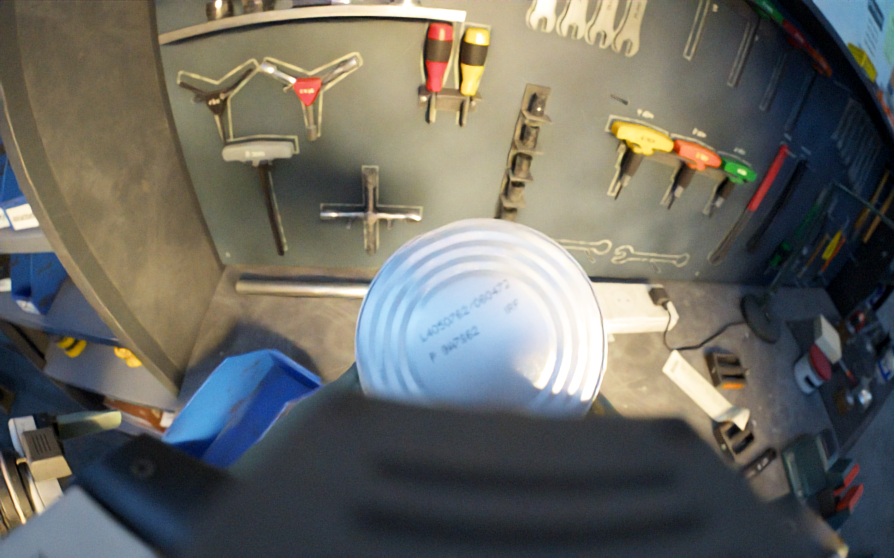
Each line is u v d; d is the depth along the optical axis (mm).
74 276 217
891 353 490
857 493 204
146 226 332
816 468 319
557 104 400
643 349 562
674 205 529
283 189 464
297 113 383
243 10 271
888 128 234
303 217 506
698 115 398
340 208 501
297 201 483
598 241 587
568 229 562
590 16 309
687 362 551
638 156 428
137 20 210
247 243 531
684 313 638
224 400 369
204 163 410
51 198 163
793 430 442
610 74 365
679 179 470
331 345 500
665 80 363
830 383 524
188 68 304
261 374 435
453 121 414
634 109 400
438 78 350
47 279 291
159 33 256
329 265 586
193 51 290
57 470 102
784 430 444
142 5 205
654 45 328
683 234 584
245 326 497
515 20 318
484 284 102
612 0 286
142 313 329
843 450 383
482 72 367
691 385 515
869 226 549
